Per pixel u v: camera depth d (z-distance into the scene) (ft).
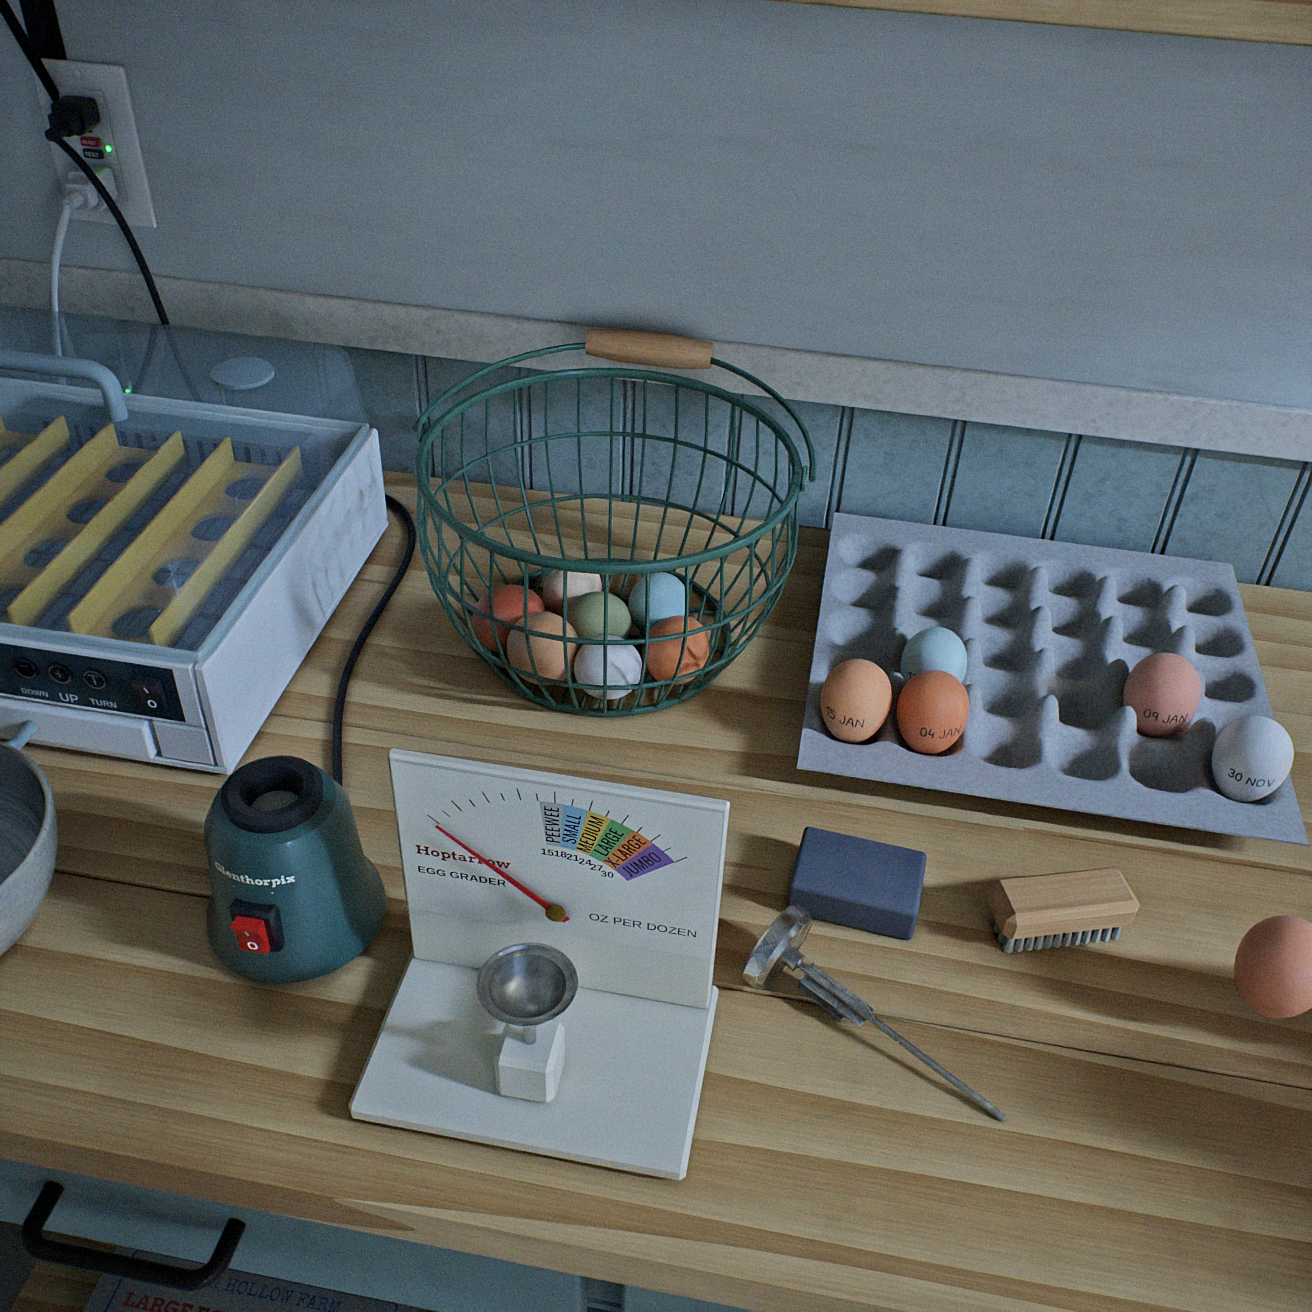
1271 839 2.448
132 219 3.158
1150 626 2.993
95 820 2.476
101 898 2.332
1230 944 2.348
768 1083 2.093
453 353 3.218
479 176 2.955
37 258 3.293
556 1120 1.977
